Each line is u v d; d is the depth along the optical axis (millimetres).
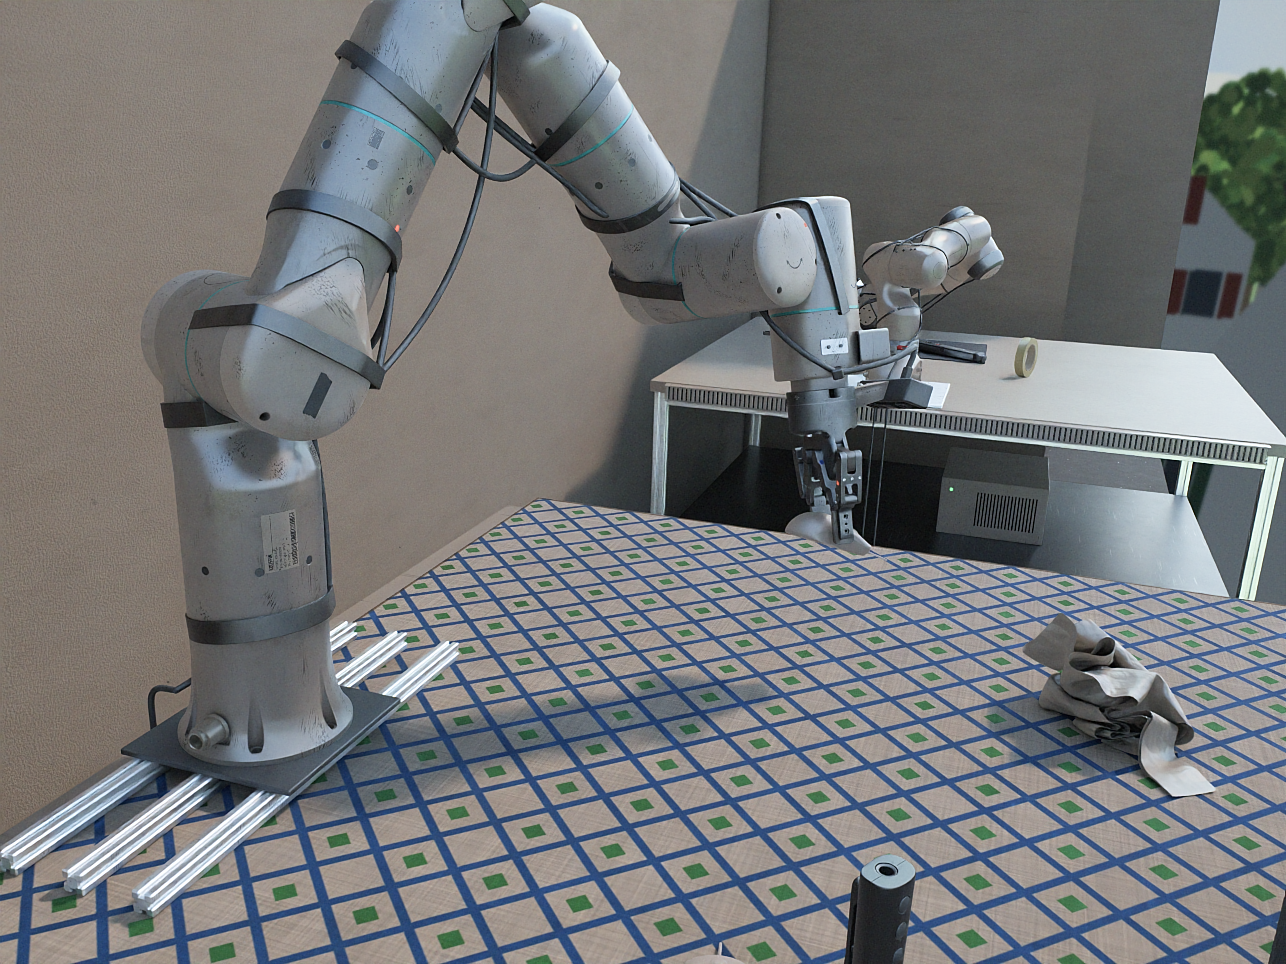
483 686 1220
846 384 1226
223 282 932
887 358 1200
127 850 912
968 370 3394
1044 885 922
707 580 1532
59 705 1508
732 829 982
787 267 1123
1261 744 1155
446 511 2432
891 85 4170
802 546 1673
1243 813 1032
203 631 990
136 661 1630
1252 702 1243
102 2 1421
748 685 1242
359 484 2105
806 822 996
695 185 3711
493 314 2512
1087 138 3988
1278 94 15198
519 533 1686
